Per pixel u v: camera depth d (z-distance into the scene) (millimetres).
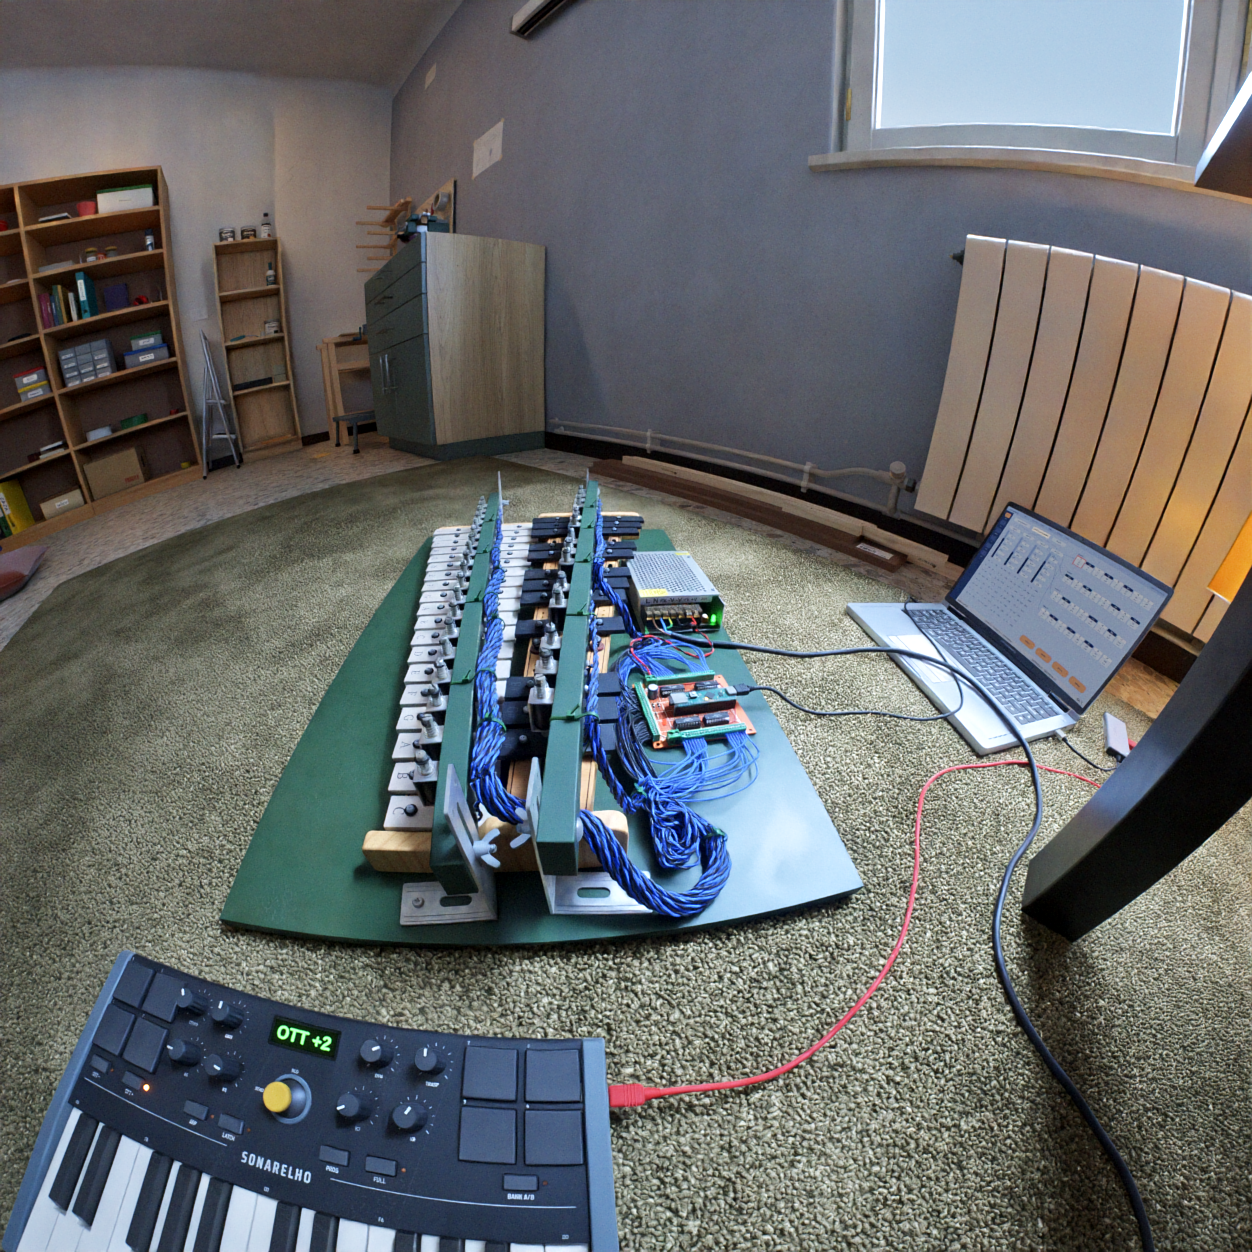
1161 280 278
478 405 1511
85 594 621
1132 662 581
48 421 1181
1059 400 503
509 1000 208
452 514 946
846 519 905
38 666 394
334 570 690
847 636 571
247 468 1999
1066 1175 83
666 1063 183
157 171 853
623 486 1235
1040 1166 94
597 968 232
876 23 352
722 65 595
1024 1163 99
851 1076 167
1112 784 200
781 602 639
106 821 237
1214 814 120
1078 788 332
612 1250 84
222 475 1915
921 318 694
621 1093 152
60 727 306
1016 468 613
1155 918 195
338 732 357
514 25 744
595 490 698
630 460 1331
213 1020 131
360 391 2709
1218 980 129
